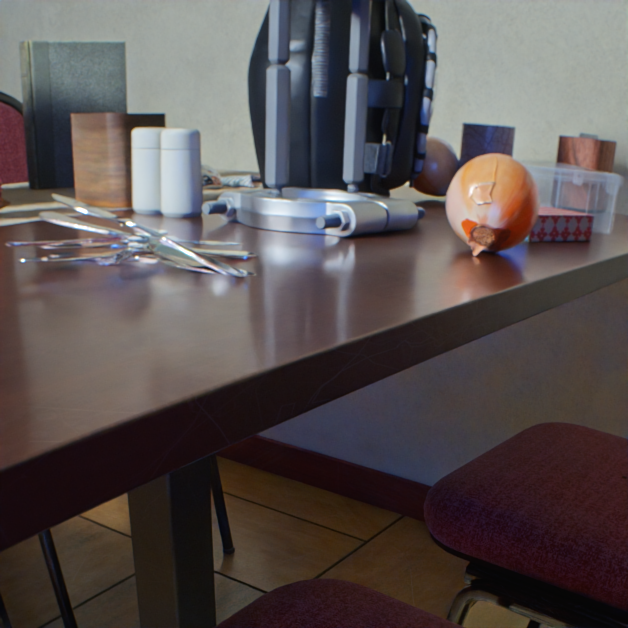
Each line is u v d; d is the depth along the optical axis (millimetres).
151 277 513
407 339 437
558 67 1352
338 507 1961
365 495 1981
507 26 1366
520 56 1378
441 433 1808
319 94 718
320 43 695
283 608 695
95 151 843
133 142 796
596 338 1530
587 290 684
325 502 1981
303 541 1804
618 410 1565
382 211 727
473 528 901
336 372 388
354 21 724
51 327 394
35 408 290
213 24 1678
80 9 1848
